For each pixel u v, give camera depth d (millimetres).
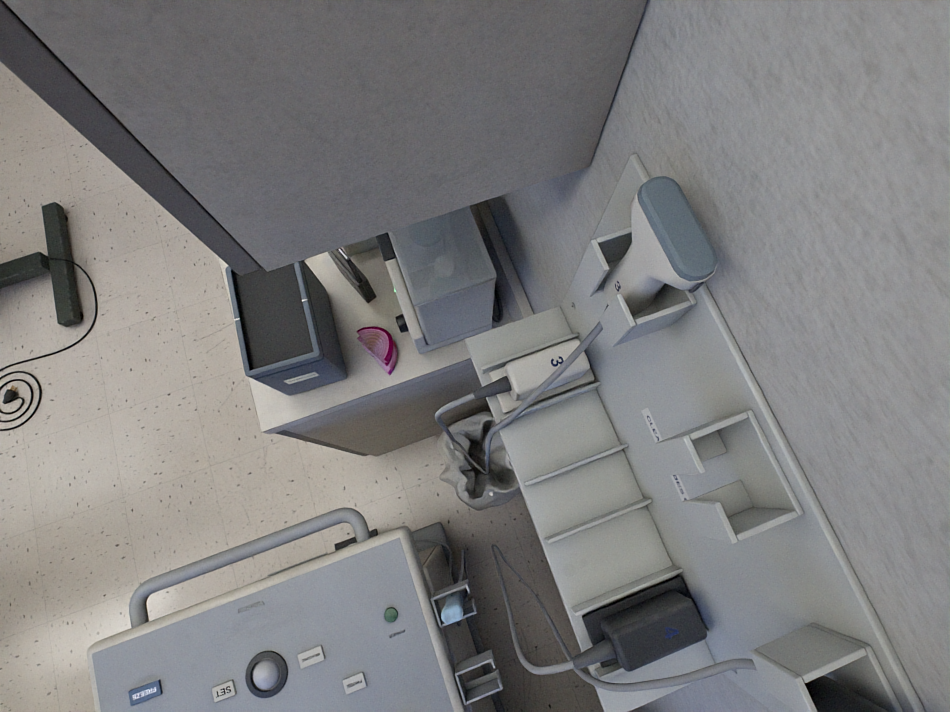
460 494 1414
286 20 214
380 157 318
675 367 386
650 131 320
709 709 623
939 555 216
